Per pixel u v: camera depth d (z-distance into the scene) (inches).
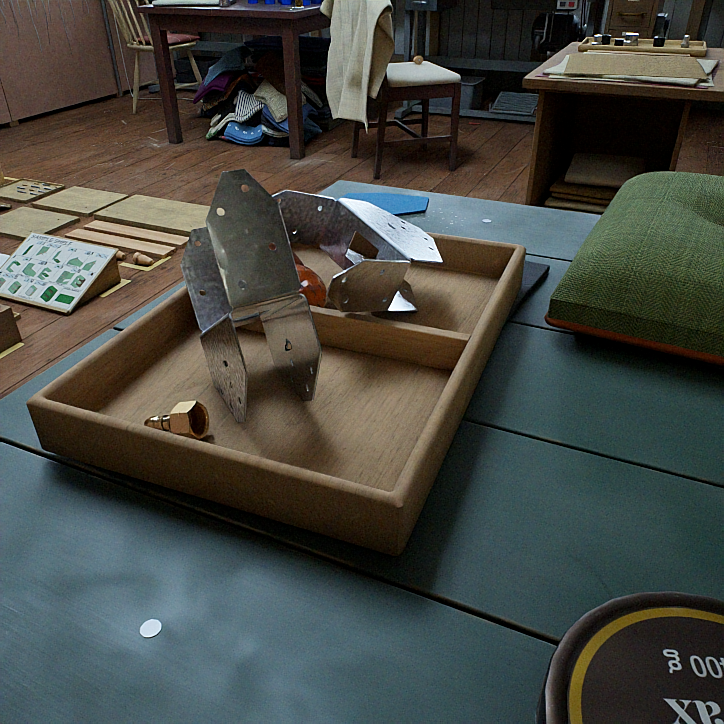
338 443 14.36
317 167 139.84
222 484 12.90
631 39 74.95
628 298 17.29
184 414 13.98
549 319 18.51
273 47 160.07
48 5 174.01
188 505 13.64
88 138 161.92
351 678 10.42
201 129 168.16
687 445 15.02
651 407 16.23
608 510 13.37
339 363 17.03
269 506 12.70
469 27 195.30
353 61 121.45
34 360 77.33
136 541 12.83
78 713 10.00
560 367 17.76
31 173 138.52
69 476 14.39
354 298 16.99
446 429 13.81
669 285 16.78
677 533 12.84
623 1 140.66
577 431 15.48
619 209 20.32
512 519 13.19
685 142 152.78
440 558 12.39
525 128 165.27
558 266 23.09
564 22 160.81
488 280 20.98
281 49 159.61
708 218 19.97
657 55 69.54
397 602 11.59
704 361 16.92
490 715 9.90
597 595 11.67
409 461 12.31
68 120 178.04
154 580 12.05
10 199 124.05
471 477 14.22
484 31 194.15
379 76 118.41
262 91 148.85
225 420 15.09
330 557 12.47
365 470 13.63
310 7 134.11
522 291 21.00
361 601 11.62
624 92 58.21
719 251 17.08
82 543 12.80
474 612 11.47
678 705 7.92
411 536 12.85
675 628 8.79
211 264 16.63
